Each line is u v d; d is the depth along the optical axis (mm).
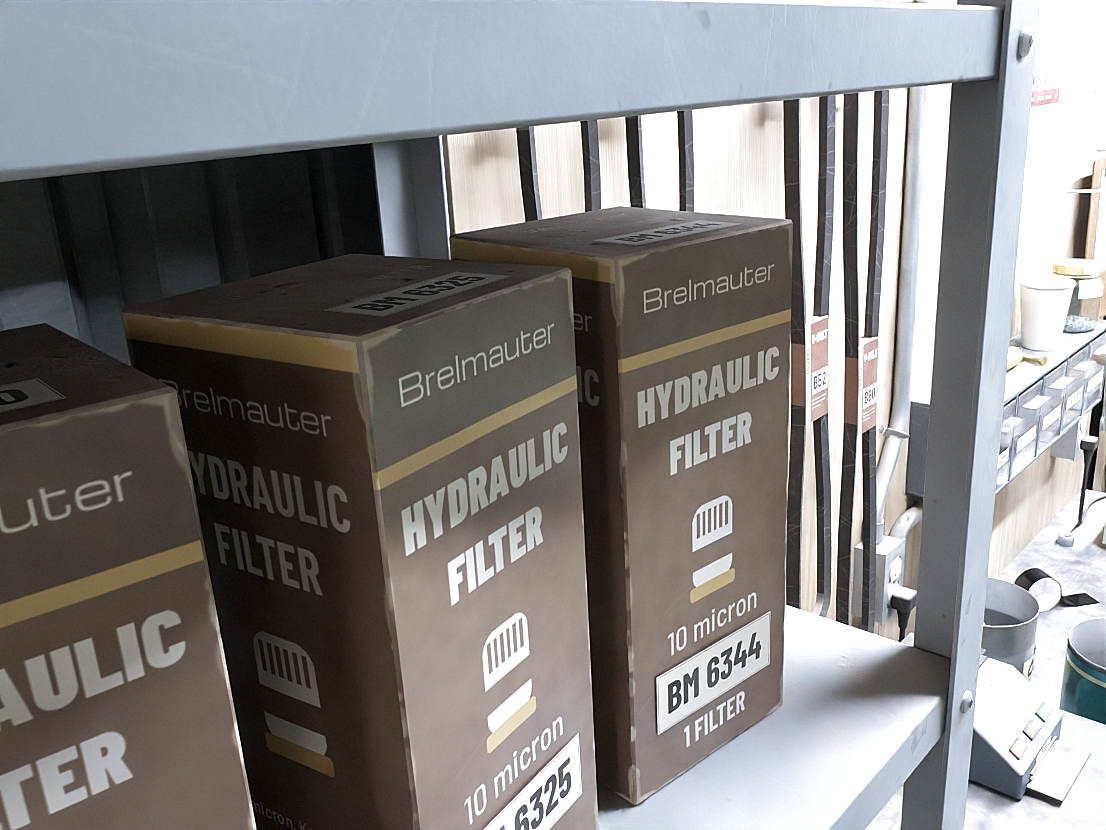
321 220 917
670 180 919
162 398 227
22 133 143
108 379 237
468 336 302
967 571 483
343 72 180
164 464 230
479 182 745
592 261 369
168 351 311
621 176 866
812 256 1143
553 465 352
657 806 436
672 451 403
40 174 146
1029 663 1461
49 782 229
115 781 239
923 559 528
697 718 453
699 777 452
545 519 353
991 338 450
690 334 395
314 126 178
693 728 453
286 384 285
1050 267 1811
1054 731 1227
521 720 359
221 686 252
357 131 185
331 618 307
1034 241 1718
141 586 233
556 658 373
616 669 421
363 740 316
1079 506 2038
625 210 482
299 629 317
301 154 884
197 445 318
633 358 376
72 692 228
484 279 331
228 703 254
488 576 329
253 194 856
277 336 281
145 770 244
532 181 715
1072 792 1171
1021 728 1199
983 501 483
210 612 246
